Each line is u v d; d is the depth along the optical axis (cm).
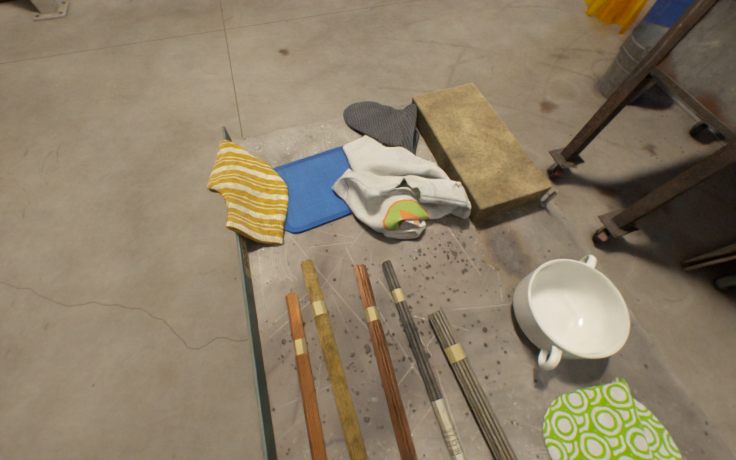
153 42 188.8
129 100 164.6
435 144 45.7
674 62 89.9
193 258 123.1
